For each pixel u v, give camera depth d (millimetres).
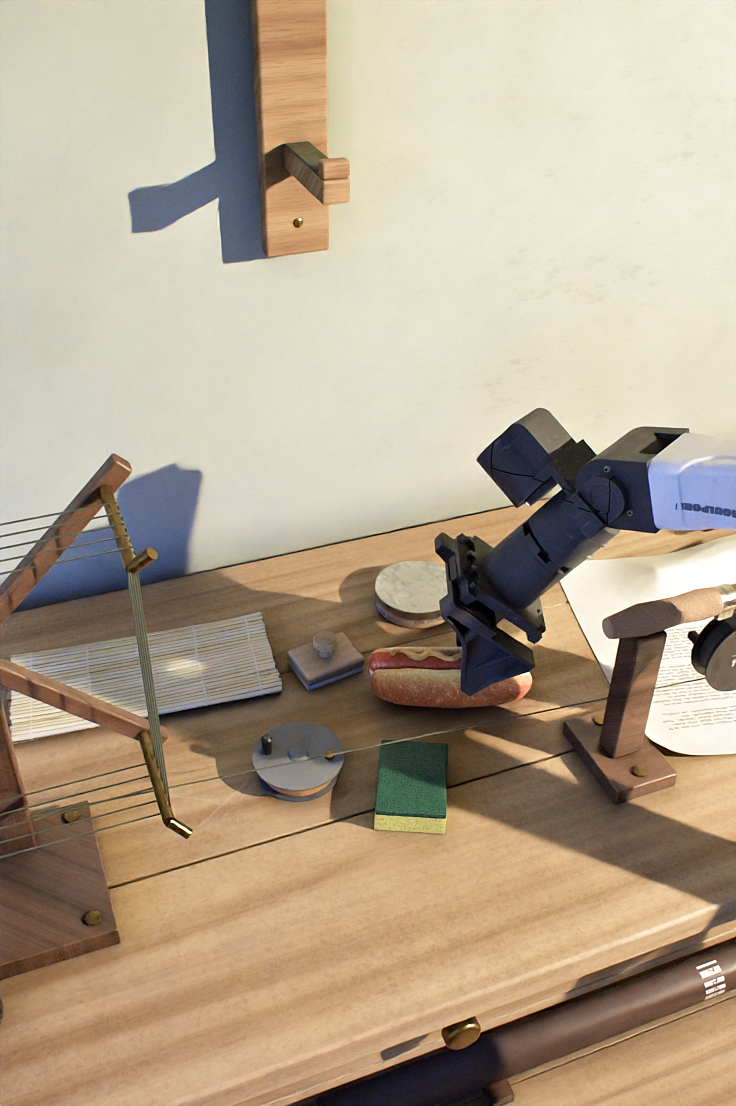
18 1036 732
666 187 1132
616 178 1104
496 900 826
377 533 1253
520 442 862
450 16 950
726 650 895
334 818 888
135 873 841
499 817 892
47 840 844
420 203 1040
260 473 1146
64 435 1039
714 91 1089
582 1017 1352
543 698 1006
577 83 1030
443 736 965
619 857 861
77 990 761
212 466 1119
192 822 883
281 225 959
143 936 796
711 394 1325
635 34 1023
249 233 994
